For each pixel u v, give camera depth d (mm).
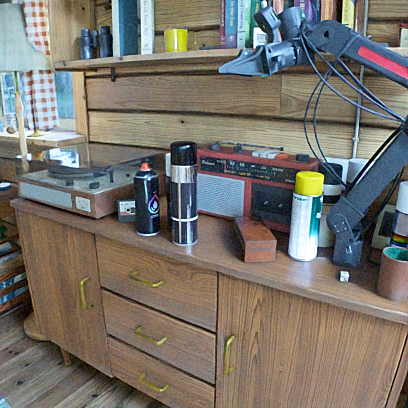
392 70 645
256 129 1162
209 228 1024
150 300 1004
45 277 1290
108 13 1350
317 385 784
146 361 1098
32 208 1190
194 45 1089
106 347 1198
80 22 1336
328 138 1047
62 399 1328
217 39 1145
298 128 1088
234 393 932
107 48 1250
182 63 1239
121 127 1472
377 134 970
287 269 797
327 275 769
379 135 967
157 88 1324
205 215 1123
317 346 758
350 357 721
